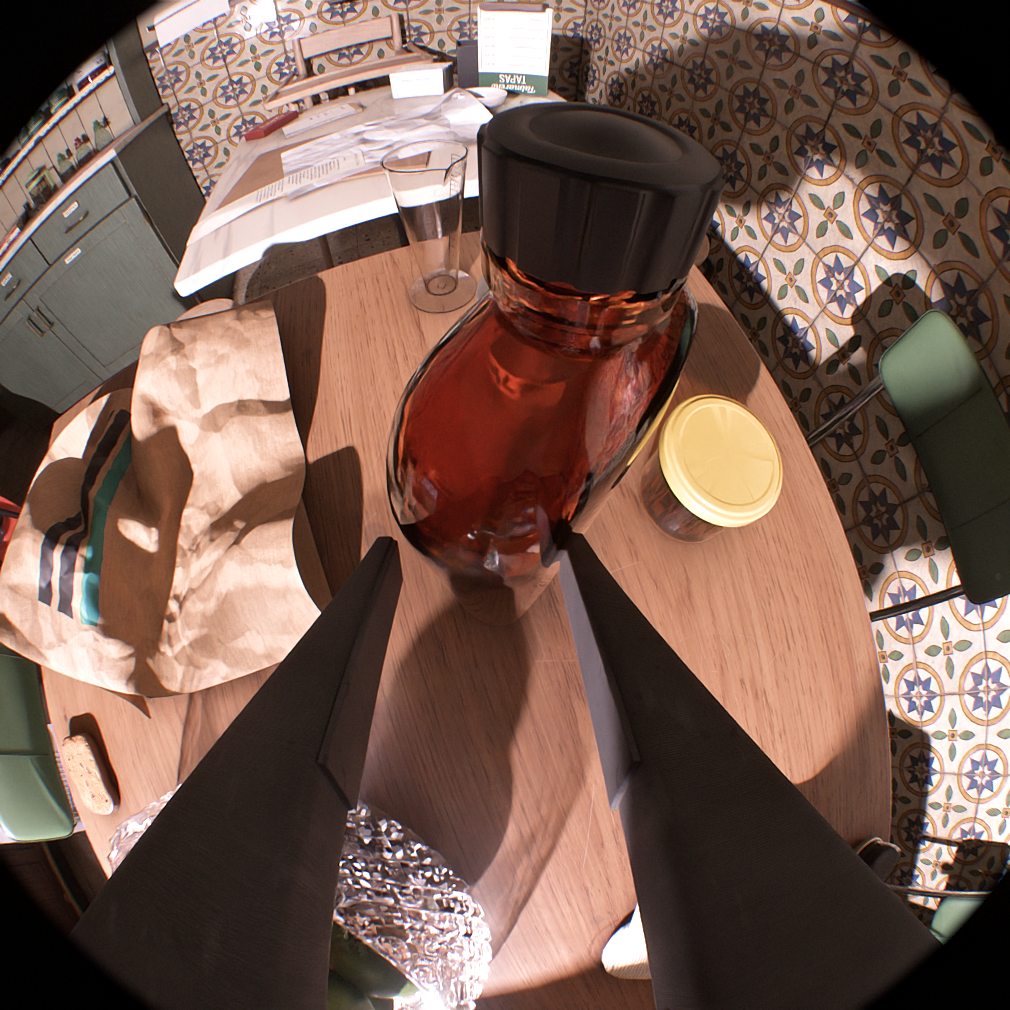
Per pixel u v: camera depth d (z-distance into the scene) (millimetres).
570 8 623
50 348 763
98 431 248
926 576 496
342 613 69
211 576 210
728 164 652
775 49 286
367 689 64
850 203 413
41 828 124
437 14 605
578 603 78
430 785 197
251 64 551
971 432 267
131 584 195
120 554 189
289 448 251
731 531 243
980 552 275
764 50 311
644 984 139
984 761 255
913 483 508
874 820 169
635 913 161
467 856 183
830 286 567
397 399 267
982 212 147
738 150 595
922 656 500
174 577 226
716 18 323
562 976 147
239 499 243
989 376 278
